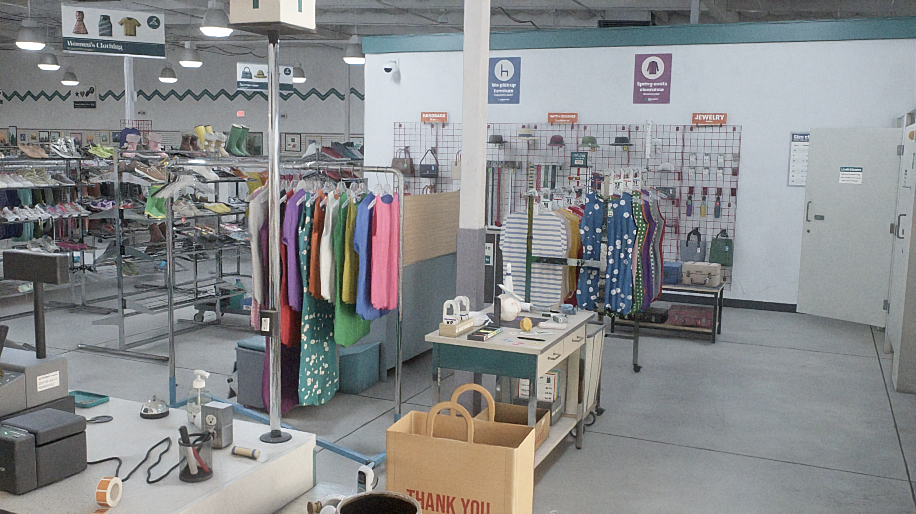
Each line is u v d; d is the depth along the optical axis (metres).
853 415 5.678
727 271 9.548
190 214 7.009
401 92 10.930
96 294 9.515
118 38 14.101
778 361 7.116
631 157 9.839
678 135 9.599
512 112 10.359
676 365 6.908
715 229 9.550
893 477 4.594
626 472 4.583
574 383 5.001
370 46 11.003
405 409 5.597
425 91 10.793
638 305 5.716
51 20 26.232
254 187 13.663
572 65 9.997
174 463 2.184
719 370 6.779
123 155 8.691
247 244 7.787
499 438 1.980
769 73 9.145
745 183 9.367
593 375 5.138
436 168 10.653
